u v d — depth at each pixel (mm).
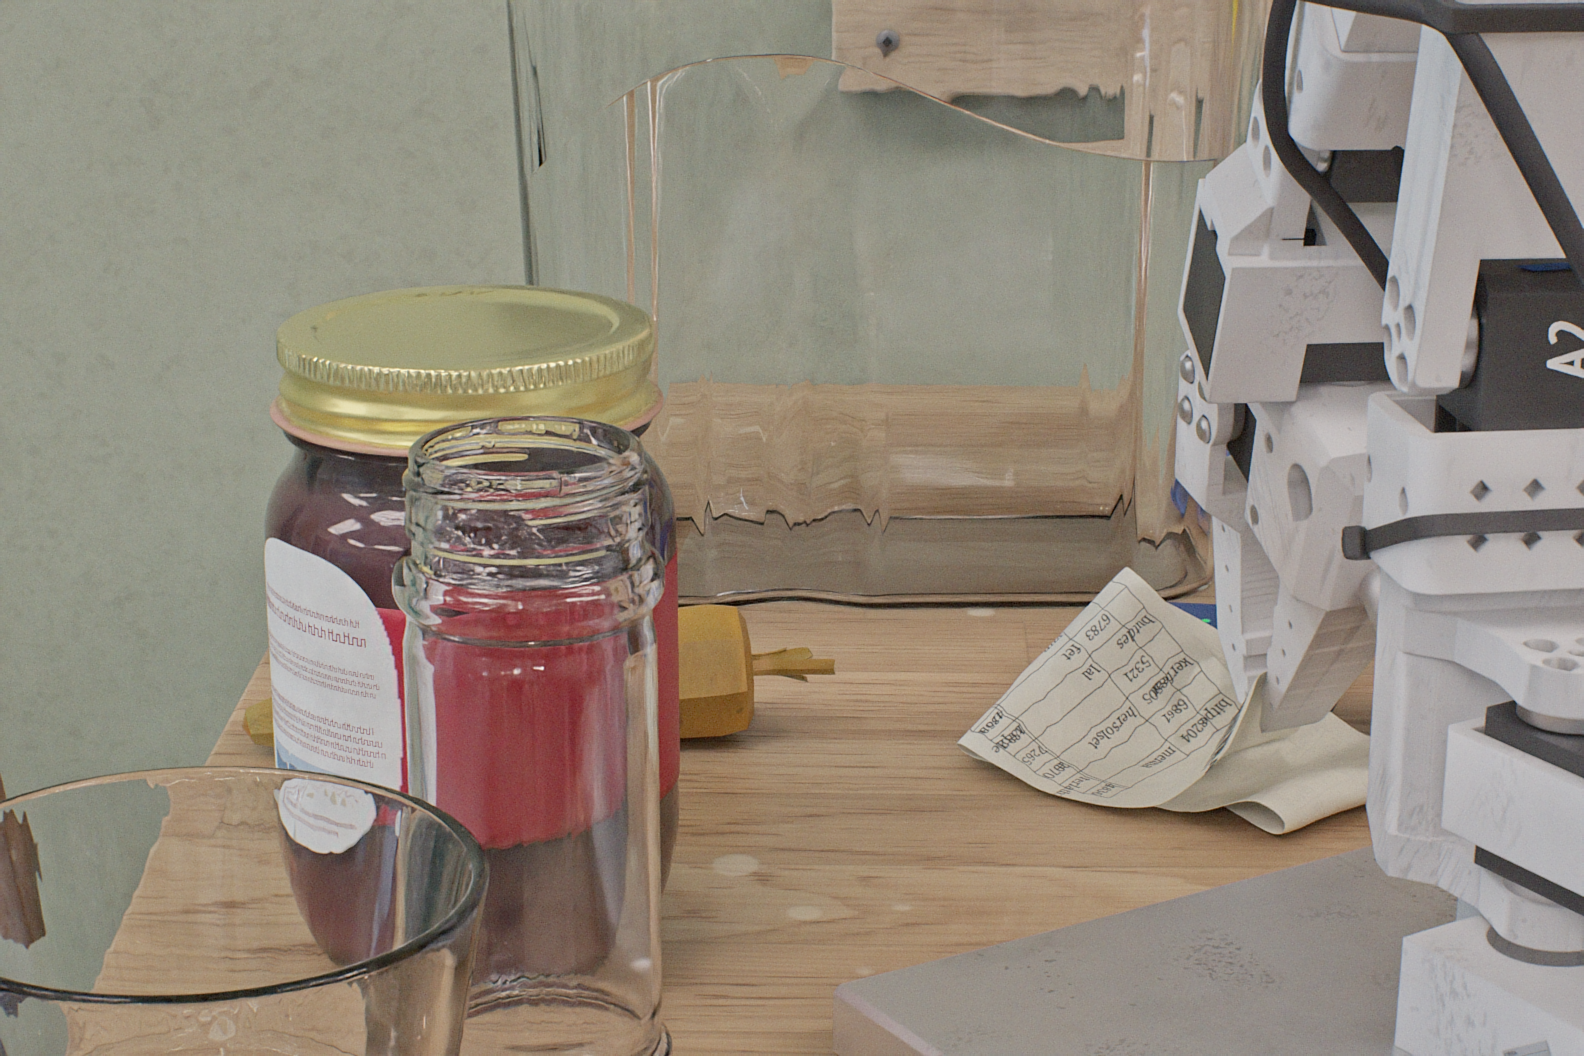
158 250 1093
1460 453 557
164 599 1129
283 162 1083
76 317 1100
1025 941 626
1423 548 562
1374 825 601
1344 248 653
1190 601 878
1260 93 649
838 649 840
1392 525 568
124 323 1101
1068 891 689
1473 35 516
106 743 1146
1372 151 634
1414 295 557
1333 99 611
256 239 1091
